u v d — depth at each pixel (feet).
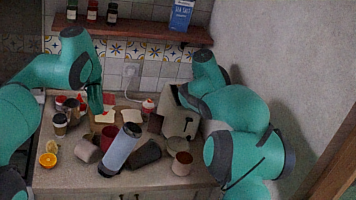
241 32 3.896
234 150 2.037
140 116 4.914
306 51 2.705
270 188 3.157
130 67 5.073
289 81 2.942
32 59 2.548
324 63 2.480
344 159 2.293
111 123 4.631
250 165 2.040
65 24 3.943
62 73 2.472
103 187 3.742
